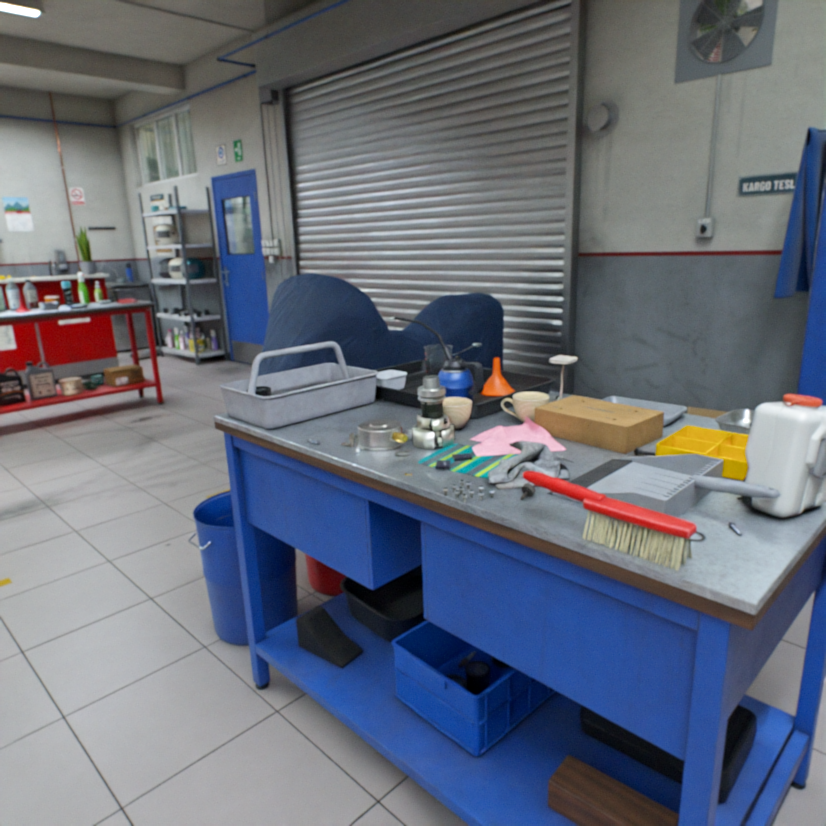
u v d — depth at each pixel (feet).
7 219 25.488
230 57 20.552
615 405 4.825
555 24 12.413
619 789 4.159
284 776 5.309
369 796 5.090
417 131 15.469
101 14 17.597
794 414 3.147
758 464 3.306
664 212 11.742
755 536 3.104
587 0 11.925
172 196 25.444
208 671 6.657
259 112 19.953
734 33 10.441
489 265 14.653
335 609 6.723
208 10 17.568
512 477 3.886
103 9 17.239
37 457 13.853
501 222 14.197
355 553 4.701
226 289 23.935
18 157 25.412
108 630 7.440
